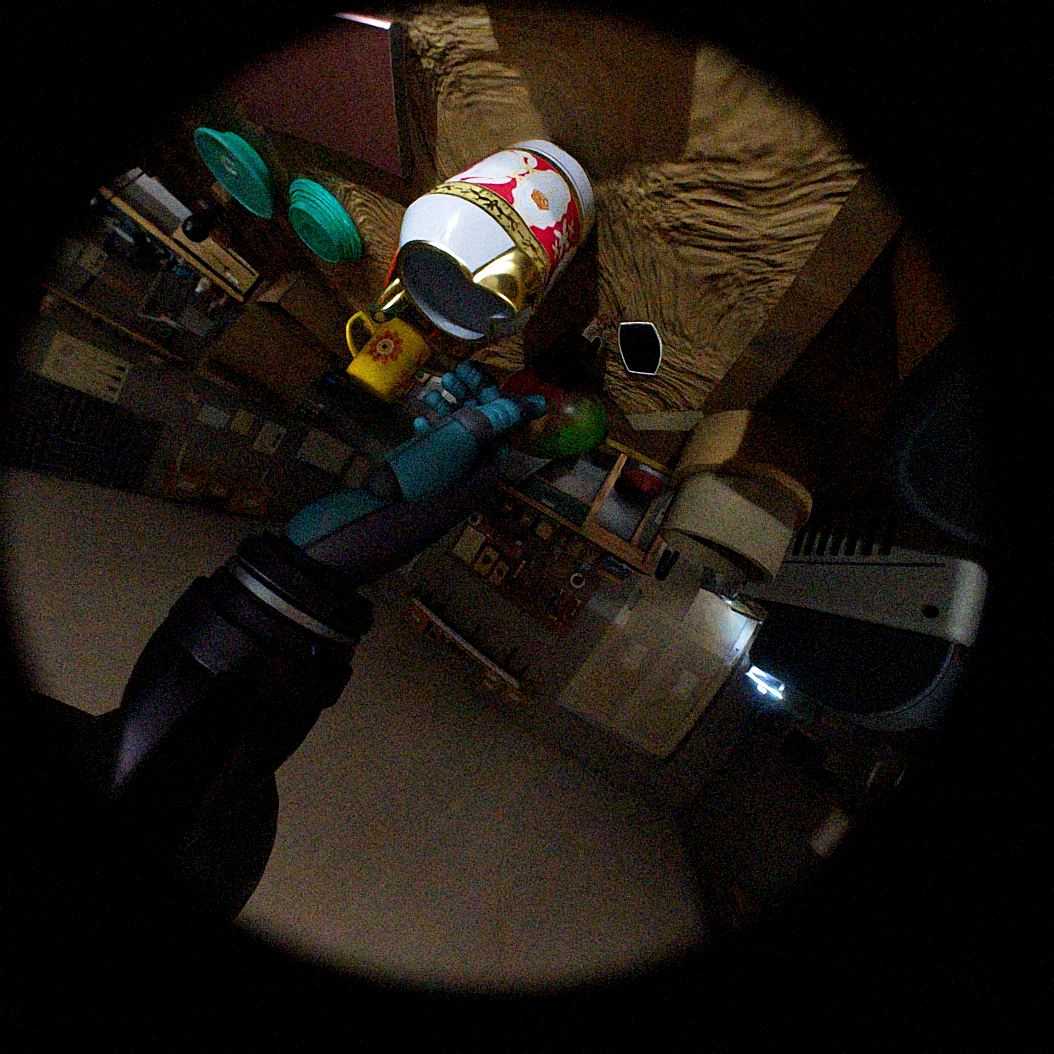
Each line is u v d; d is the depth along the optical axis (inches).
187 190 5.04
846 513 4.09
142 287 24.75
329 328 12.55
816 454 3.83
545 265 2.66
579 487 75.89
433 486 3.51
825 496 4.68
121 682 15.37
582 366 5.71
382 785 29.23
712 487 5.11
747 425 4.66
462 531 82.62
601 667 62.08
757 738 38.99
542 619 68.71
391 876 16.49
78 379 21.22
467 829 27.56
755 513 4.21
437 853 21.91
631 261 3.62
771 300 2.58
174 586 33.79
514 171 2.10
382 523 3.06
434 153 3.00
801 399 3.49
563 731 58.90
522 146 2.19
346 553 2.76
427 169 3.38
